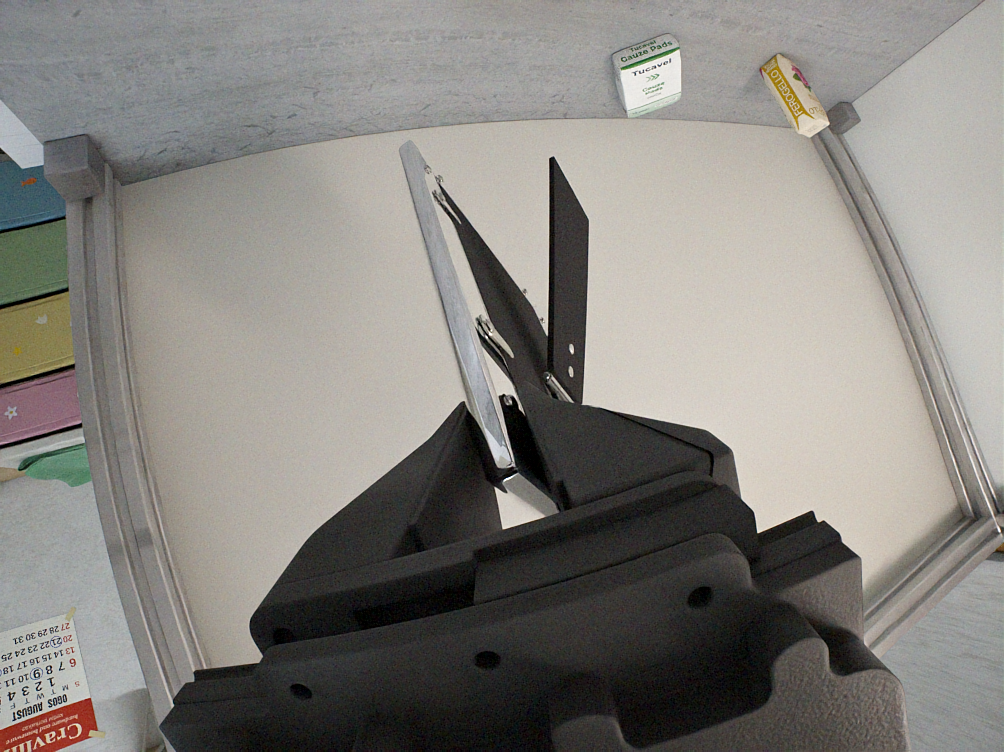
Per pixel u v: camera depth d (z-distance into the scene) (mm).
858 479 555
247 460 384
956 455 610
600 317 498
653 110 535
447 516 84
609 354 491
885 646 463
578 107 537
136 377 369
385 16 337
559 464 71
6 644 1153
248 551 367
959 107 527
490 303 179
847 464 554
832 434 556
